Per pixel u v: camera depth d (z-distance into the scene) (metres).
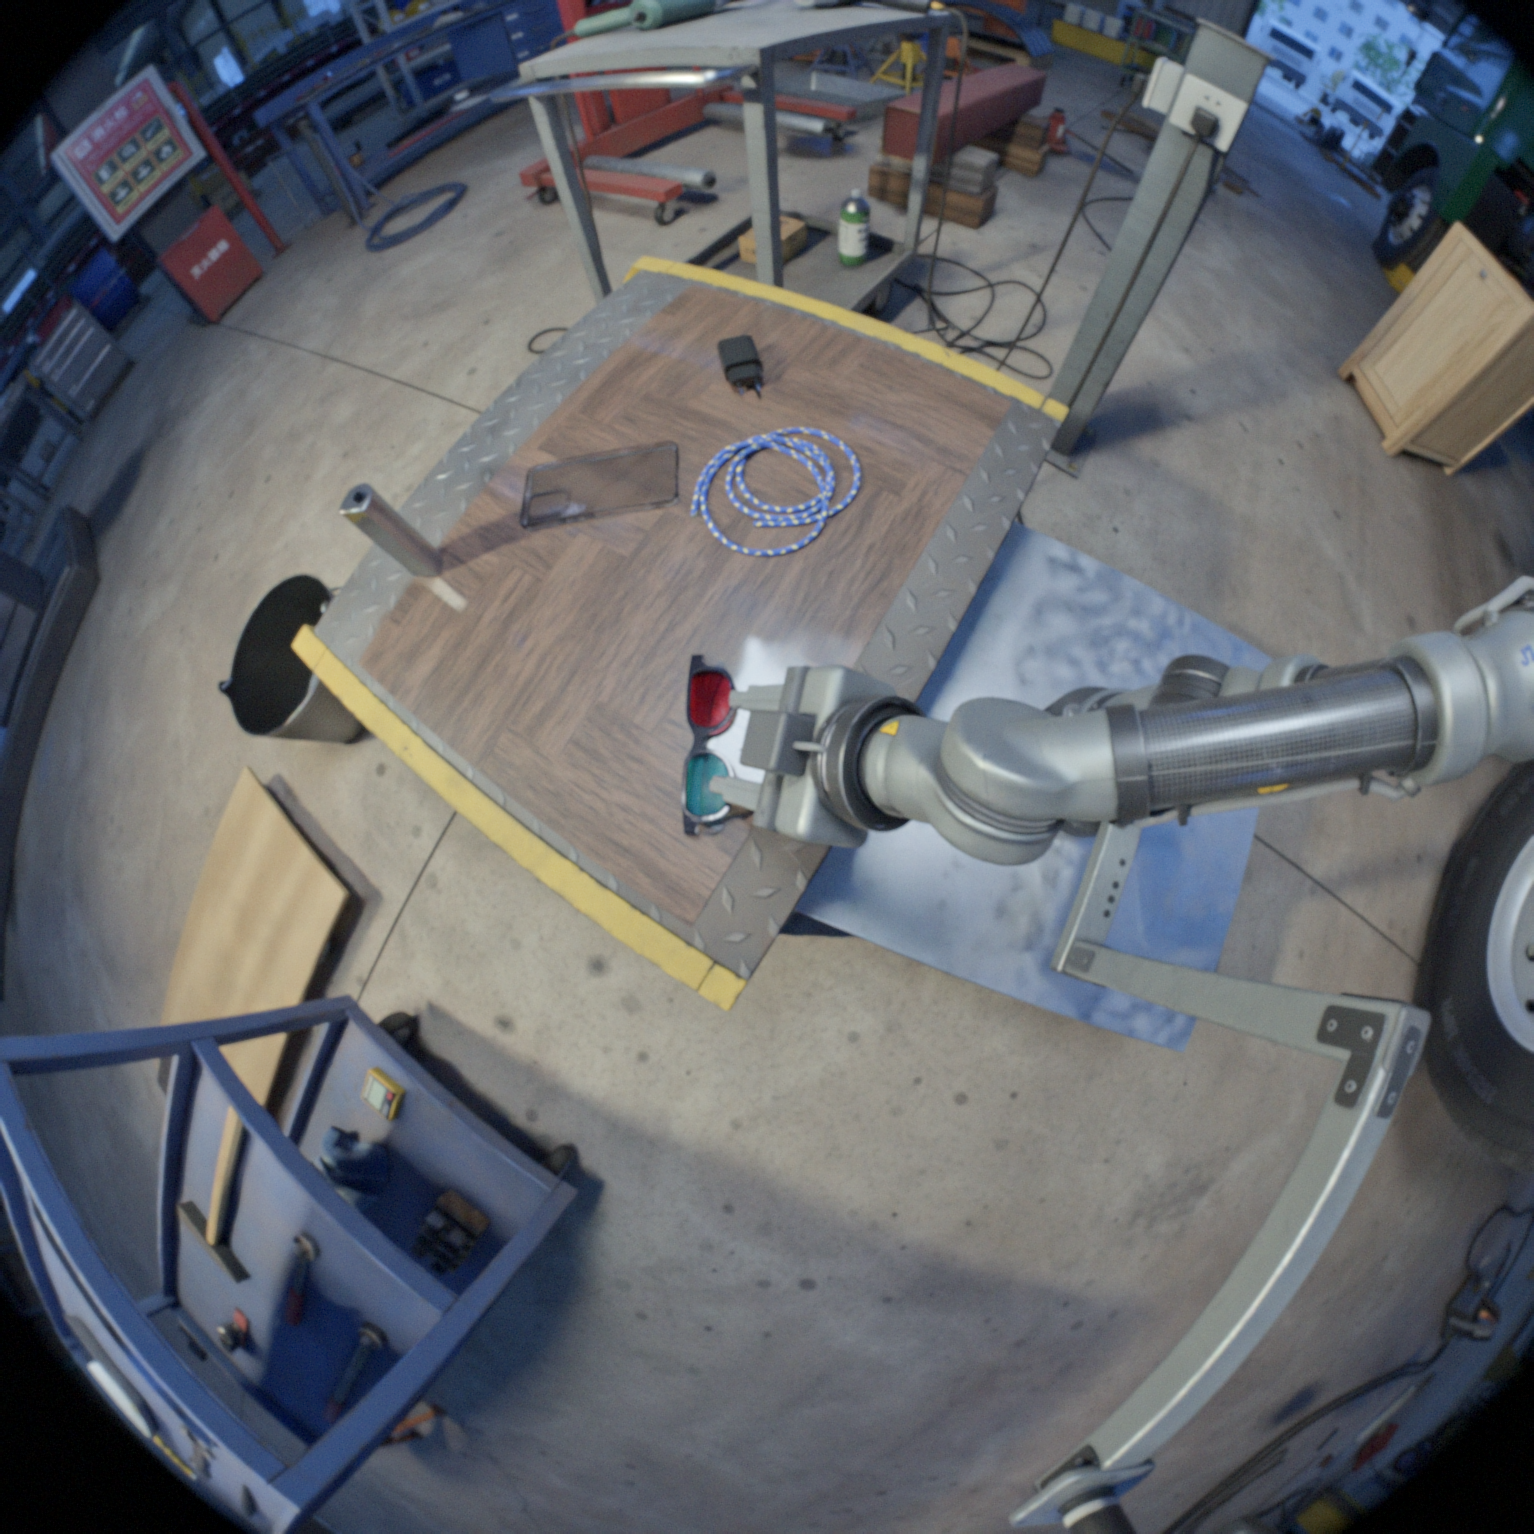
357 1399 0.241
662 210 1.329
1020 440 0.537
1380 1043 0.136
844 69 1.764
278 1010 0.545
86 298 1.462
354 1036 0.694
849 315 0.590
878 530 0.508
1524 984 0.482
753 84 0.406
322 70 0.997
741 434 0.541
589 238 0.779
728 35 0.382
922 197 0.910
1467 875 0.722
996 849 0.213
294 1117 0.614
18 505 1.307
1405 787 0.149
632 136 1.438
